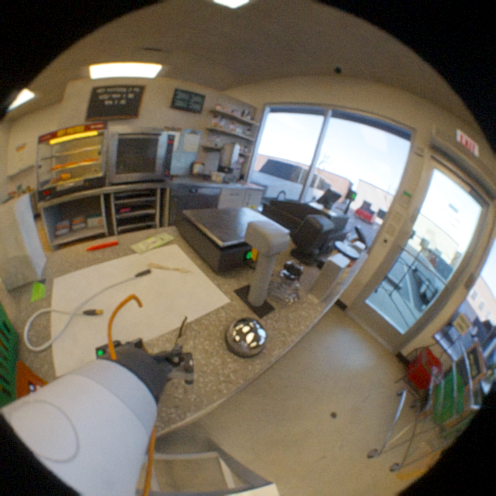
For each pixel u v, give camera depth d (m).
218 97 1.480
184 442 0.568
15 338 0.102
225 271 0.490
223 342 0.306
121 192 1.604
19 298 0.176
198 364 0.257
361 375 1.090
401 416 0.624
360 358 1.252
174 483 0.303
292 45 0.548
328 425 0.729
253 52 0.822
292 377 1.064
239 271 0.505
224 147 1.730
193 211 0.538
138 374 0.105
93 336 0.228
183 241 0.577
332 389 0.986
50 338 0.174
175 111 1.352
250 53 0.852
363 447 0.497
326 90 1.064
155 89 1.006
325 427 0.718
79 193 0.884
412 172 0.836
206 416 0.744
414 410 0.615
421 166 0.730
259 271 0.356
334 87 0.972
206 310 0.359
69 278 0.305
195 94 1.269
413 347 1.079
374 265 1.421
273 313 0.395
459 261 0.643
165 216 1.662
